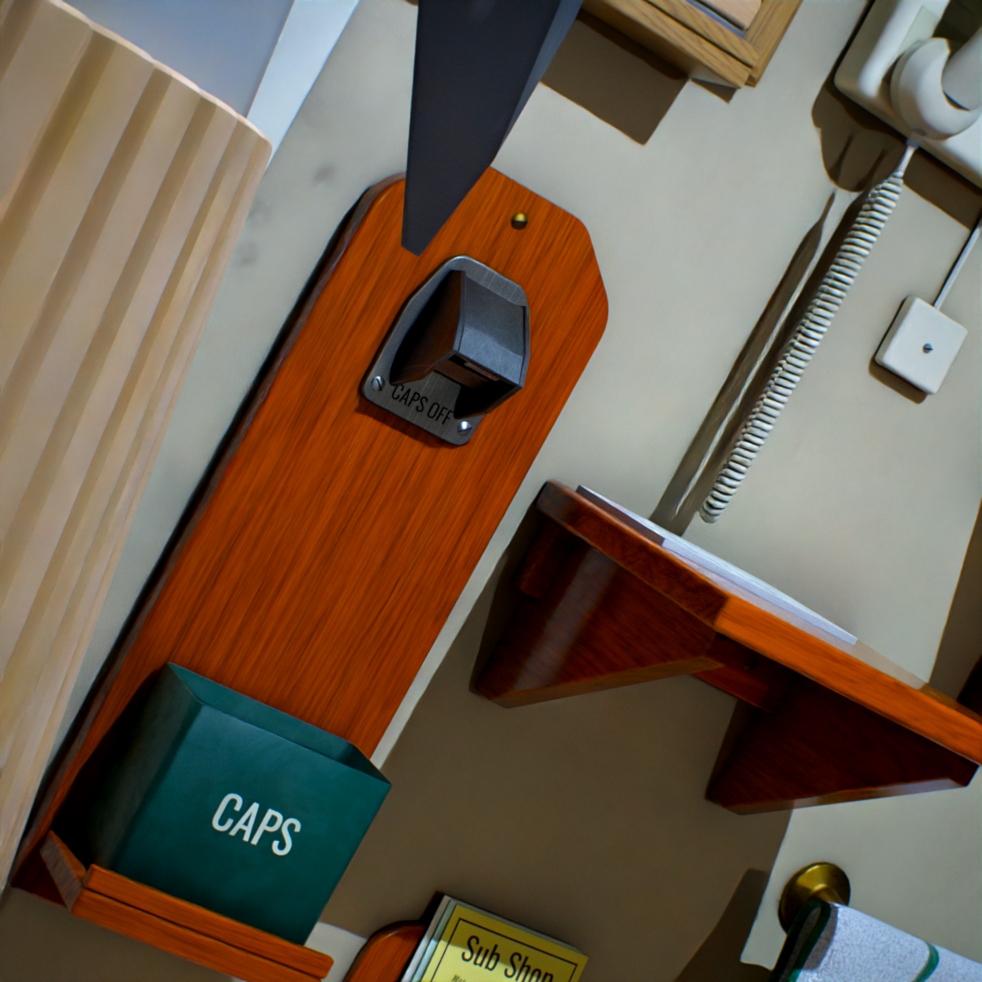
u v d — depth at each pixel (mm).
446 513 1236
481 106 148
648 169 1246
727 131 1258
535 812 1332
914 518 1376
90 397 74
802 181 1284
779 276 1295
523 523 1277
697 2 1177
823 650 1119
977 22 1257
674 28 1165
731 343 1295
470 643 1285
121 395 77
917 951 1370
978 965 1412
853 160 1293
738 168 1267
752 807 1341
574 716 1324
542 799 1331
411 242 166
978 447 1379
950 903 1471
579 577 1249
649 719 1344
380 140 1184
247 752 1156
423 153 156
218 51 76
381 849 1300
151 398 81
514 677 1261
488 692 1276
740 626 1097
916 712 1151
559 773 1331
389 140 1186
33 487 73
